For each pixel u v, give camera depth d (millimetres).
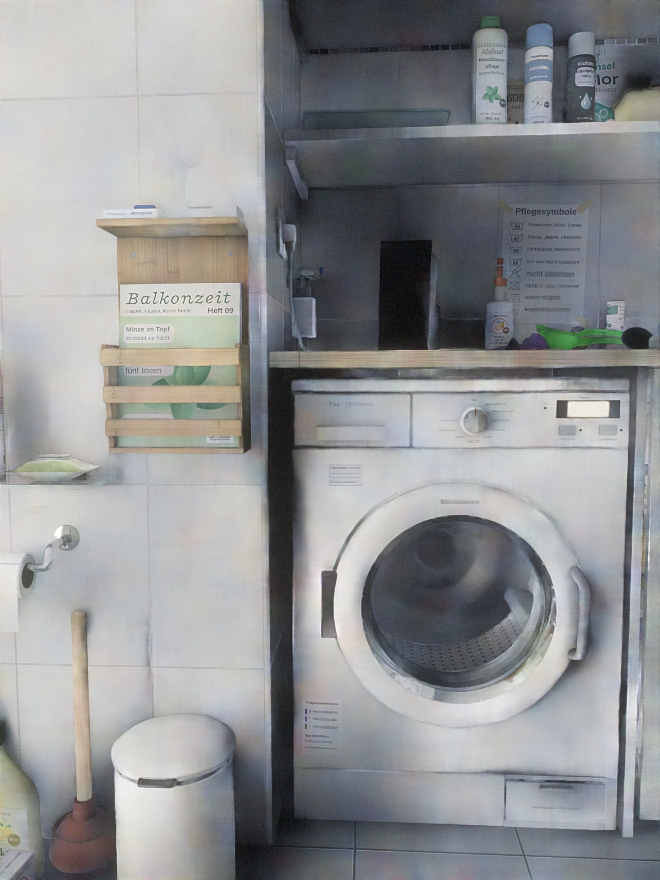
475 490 1276
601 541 1306
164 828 1096
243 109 1228
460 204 1859
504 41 1519
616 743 1336
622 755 1356
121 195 1254
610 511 1301
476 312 1879
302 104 1863
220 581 1300
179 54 1228
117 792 1136
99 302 1272
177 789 1094
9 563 1216
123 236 1241
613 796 1346
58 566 1318
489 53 1513
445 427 1304
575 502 1304
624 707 1346
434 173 1752
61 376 1288
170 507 1295
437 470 1315
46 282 1275
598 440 1288
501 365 1253
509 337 1783
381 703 1358
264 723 1318
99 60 1237
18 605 1329
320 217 1884
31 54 1244
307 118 1527
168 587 1307
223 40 1221
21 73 1248
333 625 1321
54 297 1277
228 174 1239
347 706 1363
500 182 1837
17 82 1249
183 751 1127
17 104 1253
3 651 1338
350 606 1298
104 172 1253
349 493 1329
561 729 1340
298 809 1389
